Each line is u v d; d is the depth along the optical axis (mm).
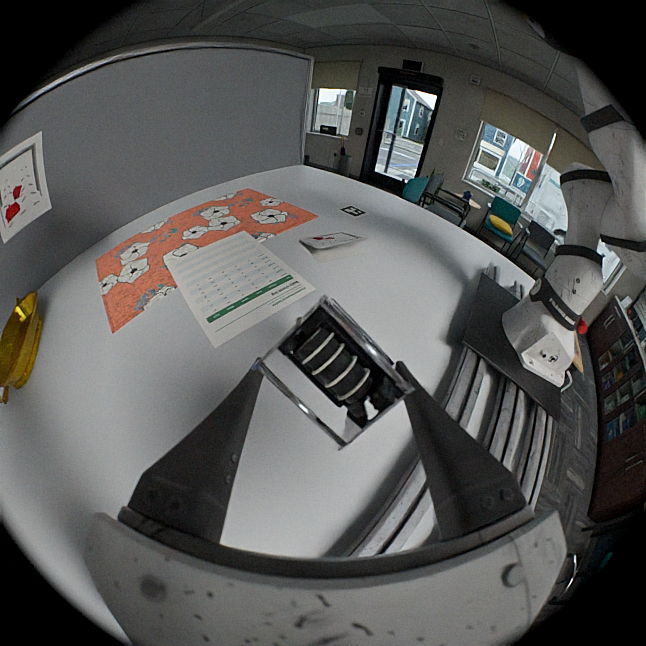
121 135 355
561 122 799
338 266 493
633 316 886
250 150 801
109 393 255
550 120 919
